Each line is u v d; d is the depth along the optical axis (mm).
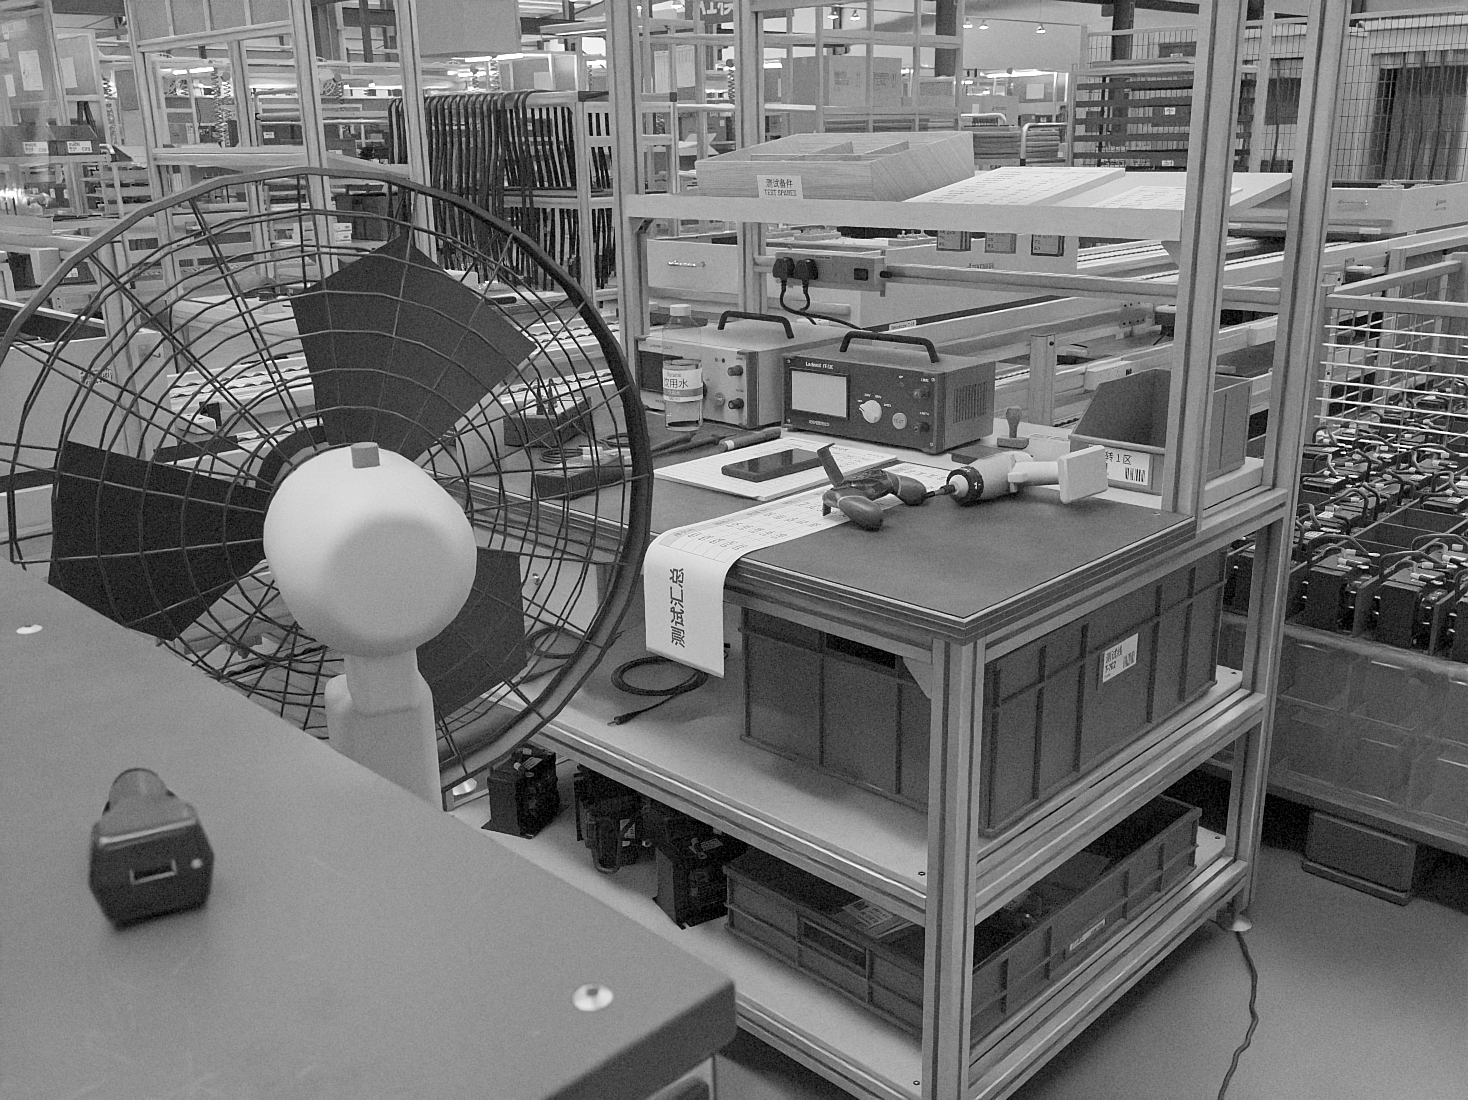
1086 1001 1747
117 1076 299
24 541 1976
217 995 327
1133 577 1617
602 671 2084
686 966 335
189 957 343
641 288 2330
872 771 1673
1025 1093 1768
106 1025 317
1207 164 1562
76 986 332
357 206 8794
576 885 2016
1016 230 1754
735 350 2166
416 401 907
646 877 2034
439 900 366
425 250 3652
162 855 355
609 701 1974
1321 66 1733
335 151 8318
